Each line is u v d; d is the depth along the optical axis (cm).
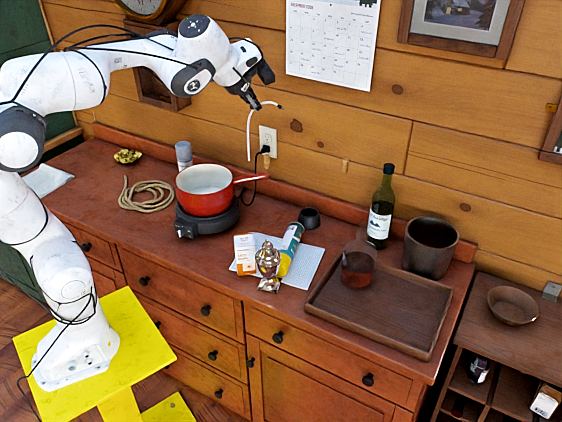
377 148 144.5
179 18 155.7
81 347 117.5
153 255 150.3
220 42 102.0
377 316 129.4
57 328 118.4
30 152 82.4
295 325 134.9
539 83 112.5
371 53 127.9
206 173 164.8
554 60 108.3
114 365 123.4
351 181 156.4
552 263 136.0
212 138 178.5
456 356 133.8
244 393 175.5
